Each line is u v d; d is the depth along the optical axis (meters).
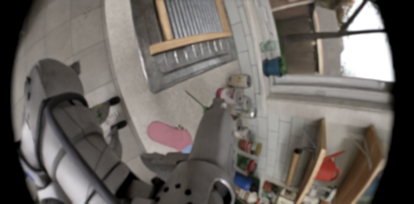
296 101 0.454
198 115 0.493
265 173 0.760
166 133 0.403
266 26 0.503
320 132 0.314
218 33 0.497
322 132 0.280
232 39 0.607
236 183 0.540
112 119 0.930
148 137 0.362
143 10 0.310
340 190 0.198
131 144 1.063
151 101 0.365
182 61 0.433
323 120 0.321
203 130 0.113
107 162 0.053
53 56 0.405
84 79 0.710
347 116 0.217
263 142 0.700
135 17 0.295
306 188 0.292
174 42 0.369
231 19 0.576
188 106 0.459
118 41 0.276
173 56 0.408
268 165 0.714
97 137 0.059
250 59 0.589
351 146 0.197
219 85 0.561
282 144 0.577
